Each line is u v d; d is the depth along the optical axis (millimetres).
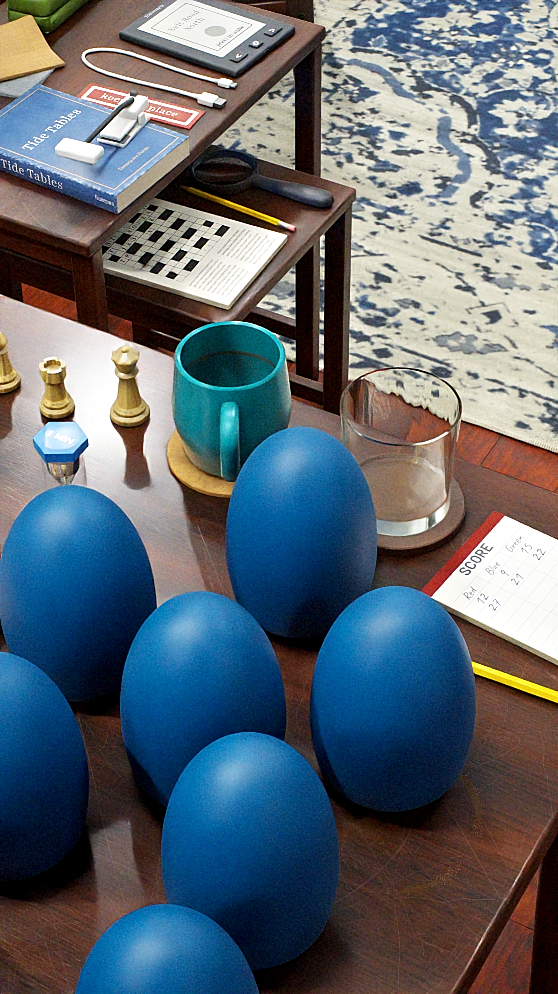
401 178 3022
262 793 1016
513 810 1183
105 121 2035
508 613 1298
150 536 1365
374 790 1147
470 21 3387
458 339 2720
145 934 944
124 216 2016
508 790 1195
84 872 1152
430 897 1136
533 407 2611
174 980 933
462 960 1104
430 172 3035
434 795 1163
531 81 3236
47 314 1557
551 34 3351
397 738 1114
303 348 2616
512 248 2881
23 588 1180
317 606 1247
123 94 2183
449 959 1105
